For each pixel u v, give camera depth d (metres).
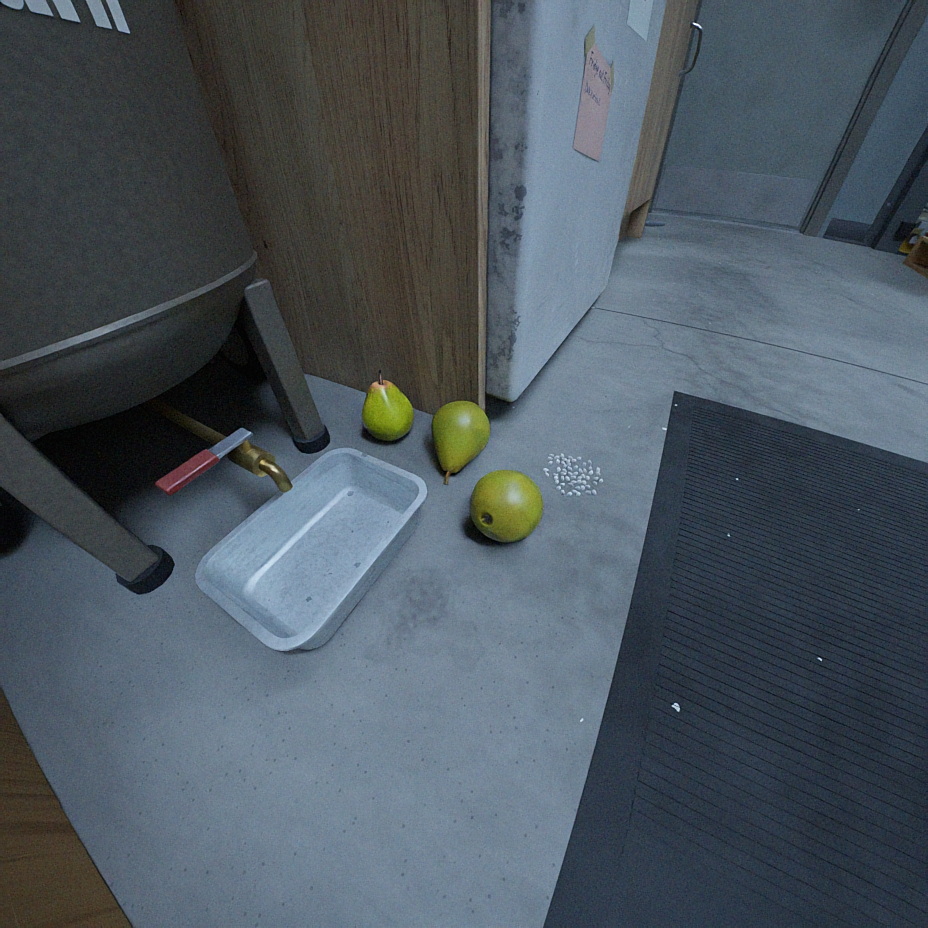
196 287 0.240
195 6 0.276
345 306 0.444
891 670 0.245
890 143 1.319
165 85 0.190
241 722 0.233
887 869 0.167
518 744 0.226
